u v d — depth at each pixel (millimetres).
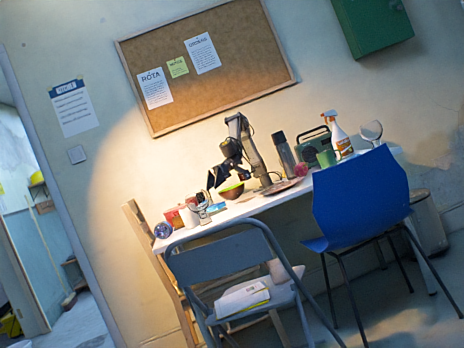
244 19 2925
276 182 2856
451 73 3101
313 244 2267
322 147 2826
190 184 2914
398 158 3063
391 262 3033
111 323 2856
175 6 2892
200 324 2216
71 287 6041
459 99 3109
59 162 2823
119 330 2872
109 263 2862
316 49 2994
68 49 2822
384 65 3046
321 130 3003
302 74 2986
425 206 2796
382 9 2884
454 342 1864
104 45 2846
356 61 3025
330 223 1987
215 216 2430
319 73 2998
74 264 6650
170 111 2880
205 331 2218
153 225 2891
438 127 3093
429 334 2006
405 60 3063
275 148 2690
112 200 2861
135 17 2865
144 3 2871
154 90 2867
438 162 3095
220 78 2912
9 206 5120
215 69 2908
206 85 2903
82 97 2832
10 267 4681
